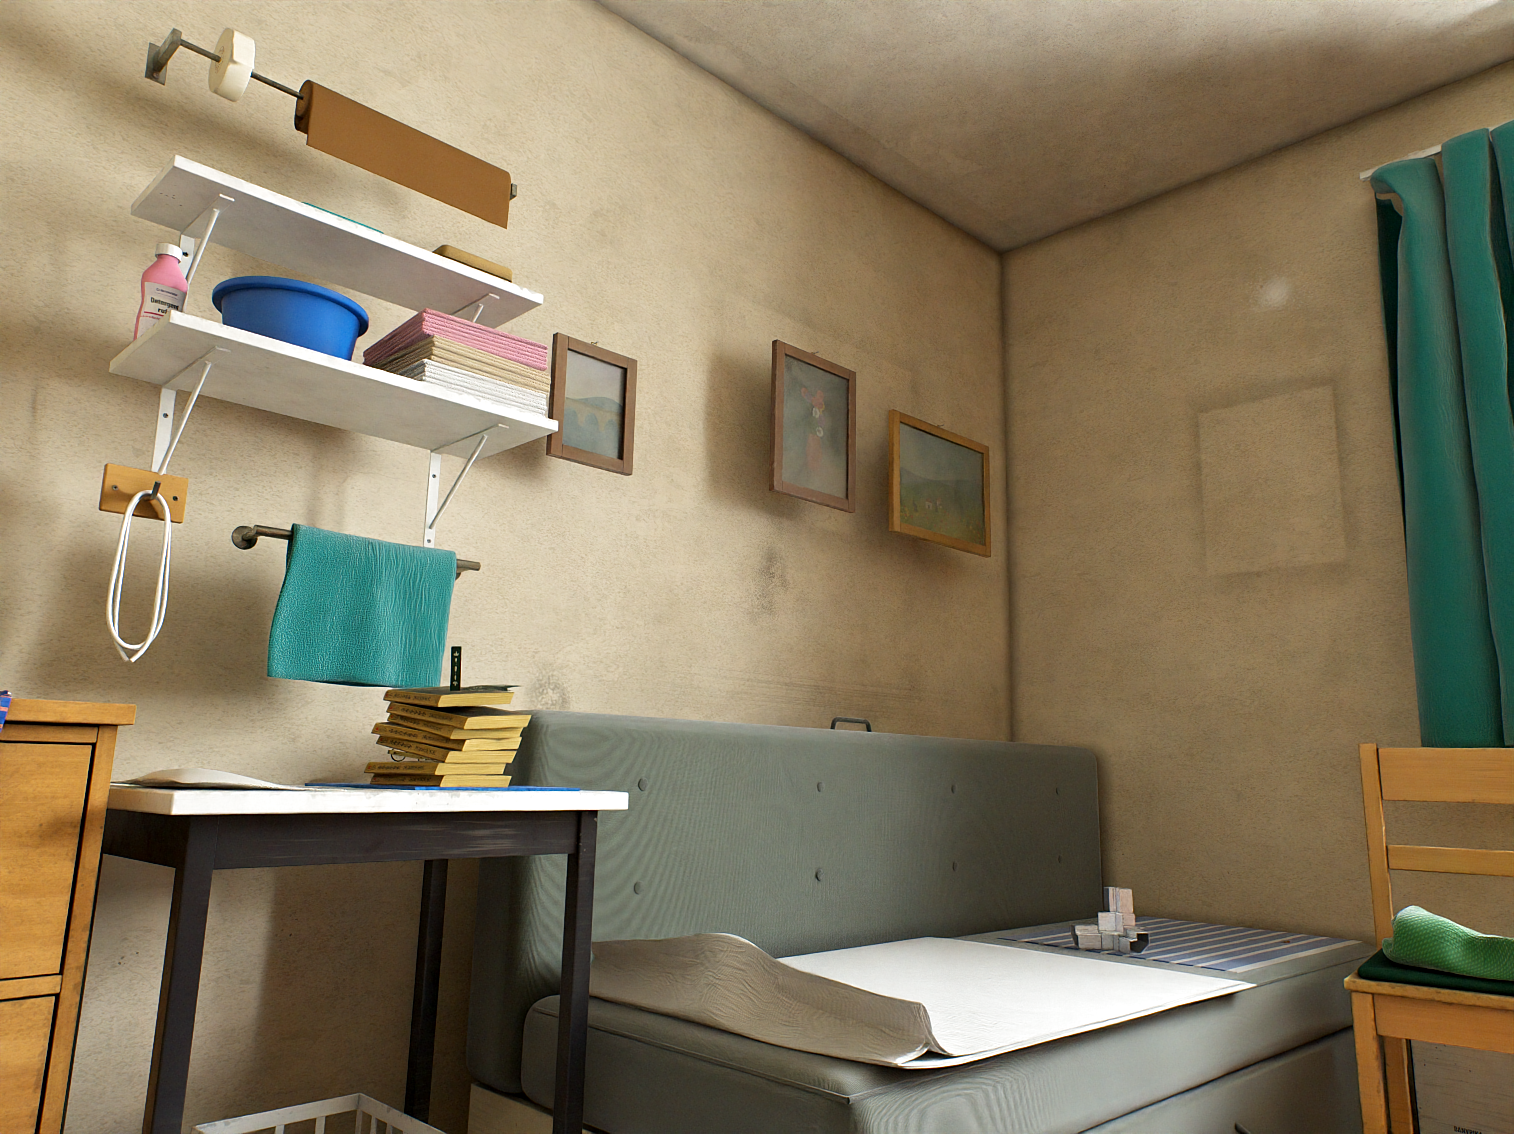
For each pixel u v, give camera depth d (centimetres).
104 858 164.6
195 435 180.8
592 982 175.6
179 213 165.2
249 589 183.8
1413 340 253.4
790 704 272.2
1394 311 278.0
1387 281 279.9
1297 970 222.6
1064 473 341.1
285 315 158.8
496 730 146.6
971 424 345.6
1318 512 285.8
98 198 175.1
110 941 163.9
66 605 165.0
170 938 117.0
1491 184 258.0
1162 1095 176.4
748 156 285.9
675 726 206.2
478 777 144.8
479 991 181.0
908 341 326.8
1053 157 313.5
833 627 287.2
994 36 263.6
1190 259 321.9
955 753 266.2
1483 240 249.6
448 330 173.0
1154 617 313.2
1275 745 284.8
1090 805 308.0
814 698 278.7
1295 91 282.8
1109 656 321.2
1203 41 264.4
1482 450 243.9
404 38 217.7
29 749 112.6
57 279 169.6
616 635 236.6
